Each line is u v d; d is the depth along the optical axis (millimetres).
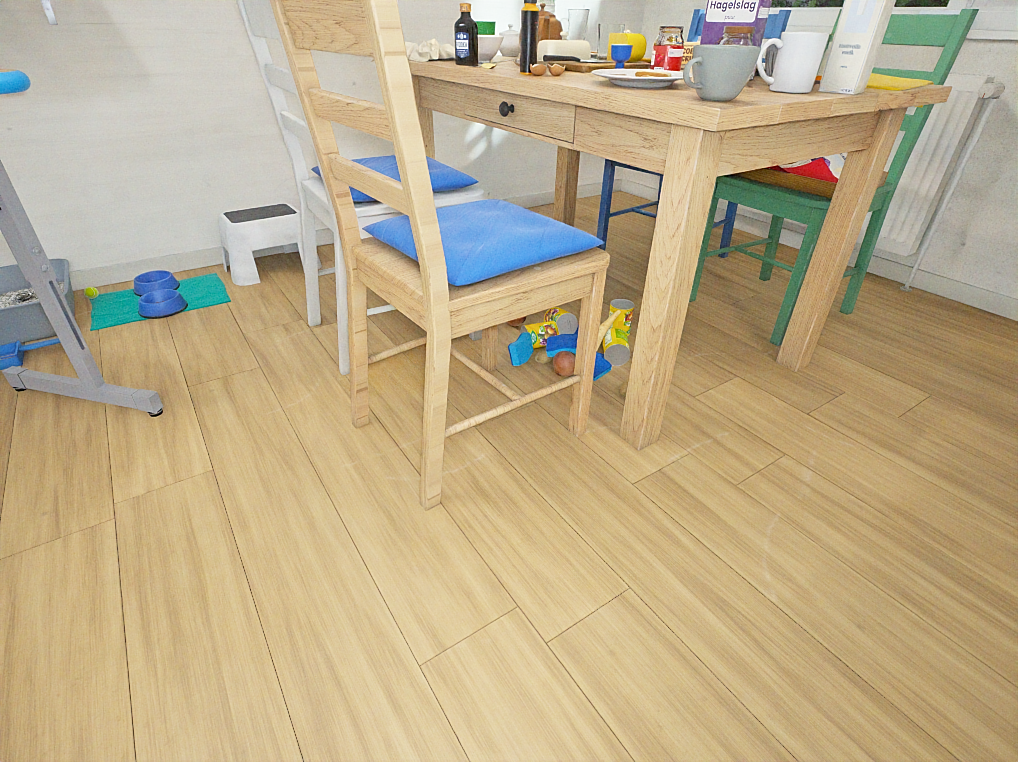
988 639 910
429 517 1112
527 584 984
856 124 1192
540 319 1853
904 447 1321
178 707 801
